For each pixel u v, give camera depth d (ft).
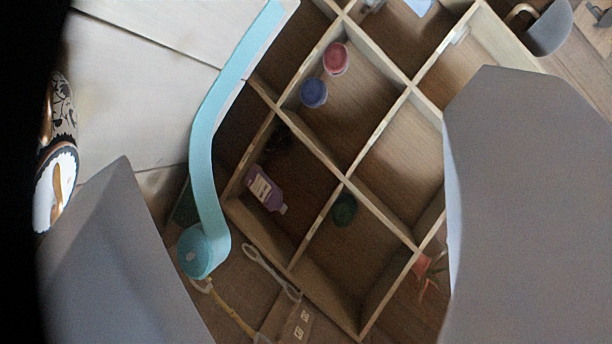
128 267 0.172
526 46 5.547
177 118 1.492
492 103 0.202
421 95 4.861
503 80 0.232
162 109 1.299
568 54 6.433
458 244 0.170
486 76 0.235
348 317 5.227
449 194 0.187
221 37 1.484
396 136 5.849
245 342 3.014
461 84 6.010
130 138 1.133
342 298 5.577
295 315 4.065
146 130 1.242
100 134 0.894
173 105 1.385
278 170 5.413
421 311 6.311
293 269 4.856
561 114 0.200
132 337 0.165
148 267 0.207
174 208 1.984
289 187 5.492
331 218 5.360
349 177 4.750
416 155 5.965
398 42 5.671
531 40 5.452
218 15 1.335
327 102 5.501
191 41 1.242
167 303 0.227
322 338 4.363
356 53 5.523
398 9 5.600
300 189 5.544
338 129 5.599
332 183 5.671
